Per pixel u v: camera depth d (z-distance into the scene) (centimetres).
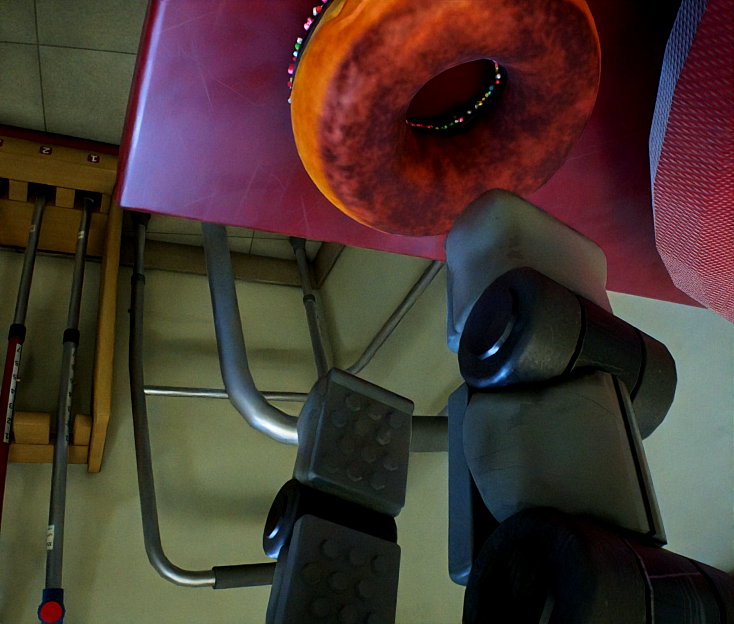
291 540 8.3
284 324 137.8
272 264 146.8
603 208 24.1
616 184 23.1
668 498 57.8
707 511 53.7
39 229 103.8
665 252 20.7
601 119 20.1
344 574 8.0
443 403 96.1
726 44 13.1
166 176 18.4
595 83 14.9
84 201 111.2
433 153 16.7
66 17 90.3
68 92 101.2
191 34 14.9
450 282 7.1
